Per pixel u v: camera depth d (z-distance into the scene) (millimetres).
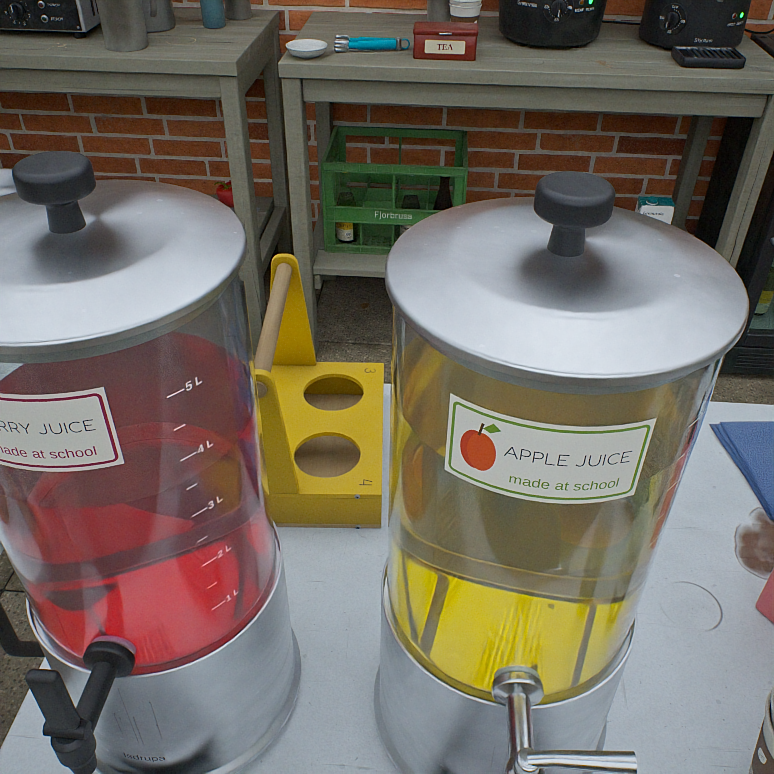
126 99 2424
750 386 2239
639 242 398
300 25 2252
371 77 1796
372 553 788
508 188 2510
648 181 2461
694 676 682
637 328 340
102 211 417
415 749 571
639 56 1874
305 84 1840
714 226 2341
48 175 368
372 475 805
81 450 382
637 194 2491
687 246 403
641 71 1771
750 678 681
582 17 1848
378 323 2483
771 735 547
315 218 2630
